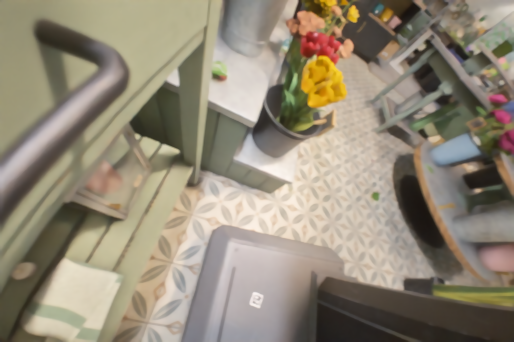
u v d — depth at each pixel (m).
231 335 0.390
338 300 0.421
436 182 1.101
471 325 0.208
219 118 0.464
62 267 0.331
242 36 0.483
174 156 0.550
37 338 0.289
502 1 3.564
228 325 0.396
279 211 0.869
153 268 0.582
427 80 3.292
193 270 0.627
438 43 1.235
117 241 0.409
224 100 0.426
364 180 1.257
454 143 1.096
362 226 1.061
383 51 2.529
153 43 0.115
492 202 1.032
